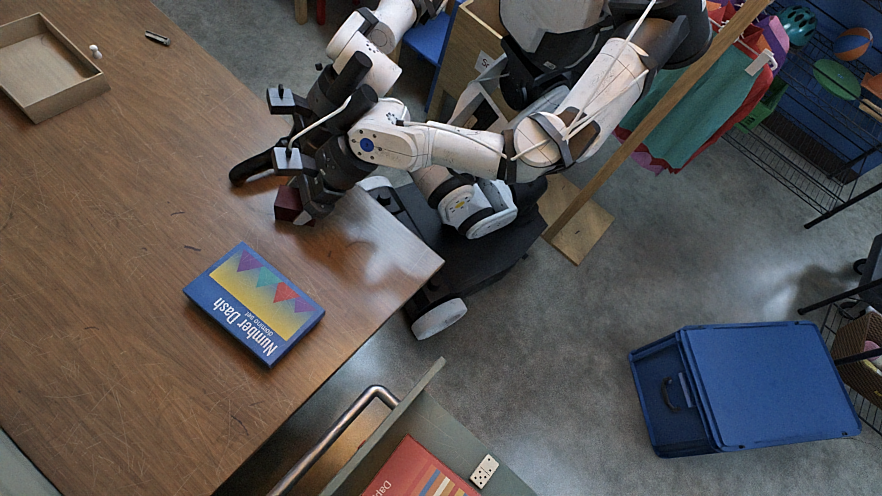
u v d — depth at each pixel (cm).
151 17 108.4
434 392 163.6
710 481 173.5
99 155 91.5
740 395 154.7
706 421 150.7
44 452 70.0
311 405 152.6
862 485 187.8
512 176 73.2
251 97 105.5
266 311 82.0
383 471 70.1
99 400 74.4
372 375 161.2
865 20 219.3
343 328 88.3
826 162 266.1
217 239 89.9
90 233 84.8
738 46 121.1
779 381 160.7
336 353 86.0
